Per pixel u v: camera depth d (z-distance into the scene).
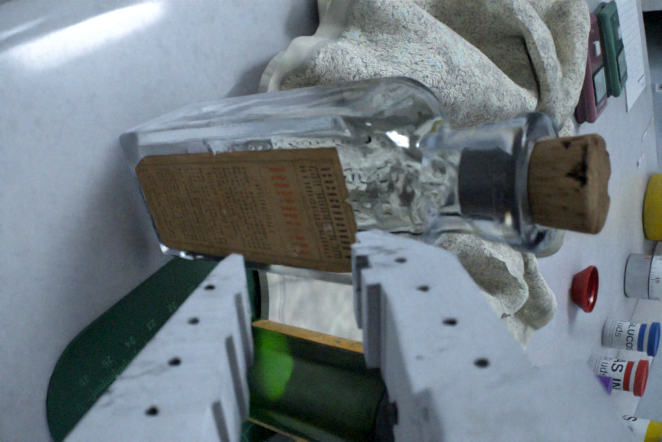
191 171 0.163
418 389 0.068
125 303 0.185
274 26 0.231
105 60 0.177
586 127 0.563
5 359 0.156
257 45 0.225
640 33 0.792
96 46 0.174
